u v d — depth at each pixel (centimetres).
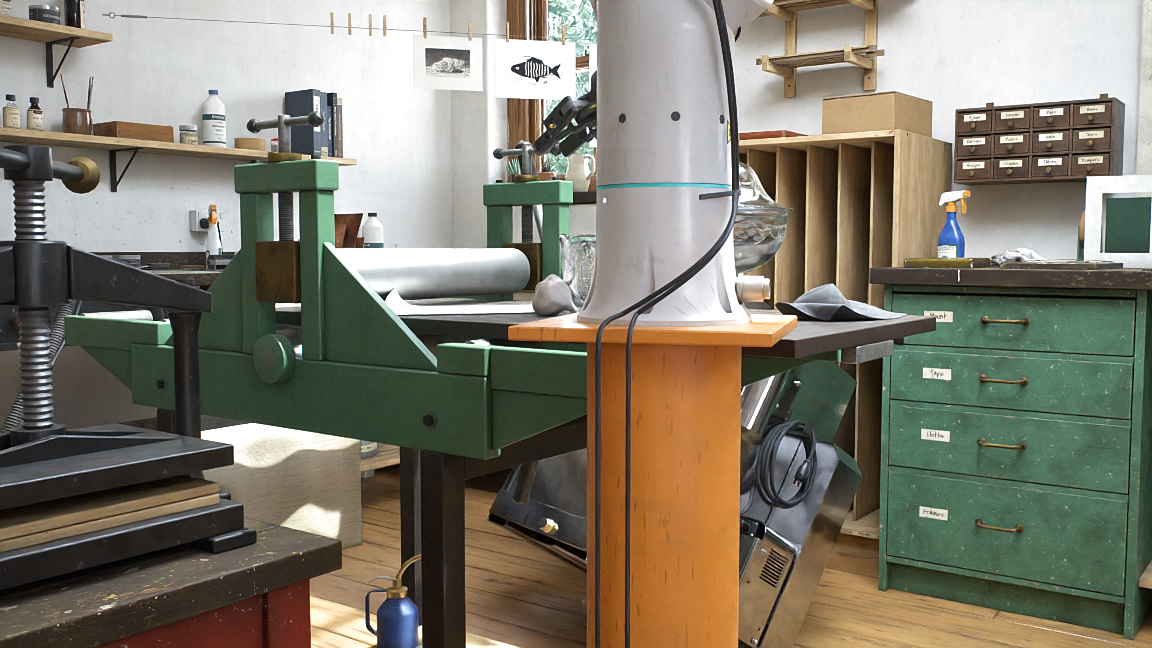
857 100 323.7
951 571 278.5
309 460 196.4
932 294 307.5
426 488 129.7
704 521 90.7
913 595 286.5
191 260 369.3
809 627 262.5
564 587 293.3
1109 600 256.1
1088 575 258.4
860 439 330.1
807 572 240.4
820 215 341.1
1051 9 326.5
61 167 123.2
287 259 141.9
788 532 245.1
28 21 304.4
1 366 322.0
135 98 353.7
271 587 117.7
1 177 319.6
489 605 278.3
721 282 91.2
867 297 332.7
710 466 90.7
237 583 114.0
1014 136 318.9
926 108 335.2
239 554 119.9
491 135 467.8
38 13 313.7
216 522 120.7
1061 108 310.7
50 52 329.2
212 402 155.1
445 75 371.8
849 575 304.0
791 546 238.4
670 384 89.1
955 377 274.7
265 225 147.6
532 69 379.2
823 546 243.1
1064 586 262.2
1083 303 255.4
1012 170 319.9
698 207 89.4
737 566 95.1
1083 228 305.6
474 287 172.4
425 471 129.6
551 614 271.5
